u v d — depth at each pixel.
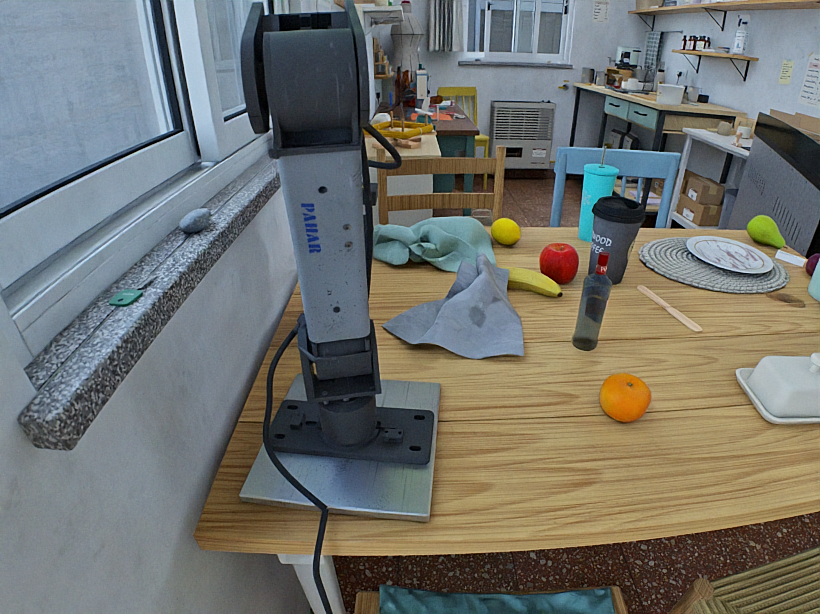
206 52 0.557
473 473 0.473
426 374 0.617
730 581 0.608
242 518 0.422
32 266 0.325
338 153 0.297
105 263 0.360
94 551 0.286
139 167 0.482
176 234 0.466
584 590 0.599
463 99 3.782
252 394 0.581
